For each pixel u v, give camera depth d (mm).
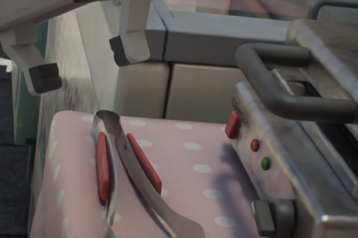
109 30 996
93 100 1070
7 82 2891
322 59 726
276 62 746
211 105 941
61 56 1484
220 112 946
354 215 623
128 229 691
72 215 697
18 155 2442
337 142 698
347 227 618
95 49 1087
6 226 2107
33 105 1936
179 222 676
